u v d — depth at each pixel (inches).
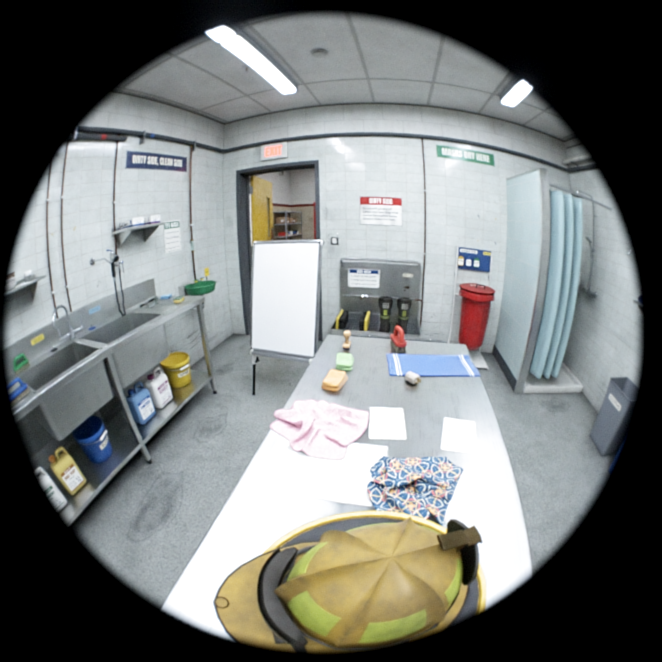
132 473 59.73
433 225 113.06
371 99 93.45
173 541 43.27
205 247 122.85
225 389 103.70
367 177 112.15
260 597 9.65
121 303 77.66
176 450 71.56
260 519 20.62
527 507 46.00
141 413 67.95
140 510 48.92
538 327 81.85
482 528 17.44
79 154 45.75
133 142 65.59
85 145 46.44
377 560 8.81
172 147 85.72
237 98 85.30
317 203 120.92
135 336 60.43
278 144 112.57
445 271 118.81
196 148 100.12
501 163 93.22
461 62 47.87
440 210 109.83
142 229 82.86
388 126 100.67
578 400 79.62
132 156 67.71
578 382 86.43
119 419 69.57
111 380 57.85
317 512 21.59
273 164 118.00
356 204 117.77
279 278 89.51
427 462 25.48
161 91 60.73
